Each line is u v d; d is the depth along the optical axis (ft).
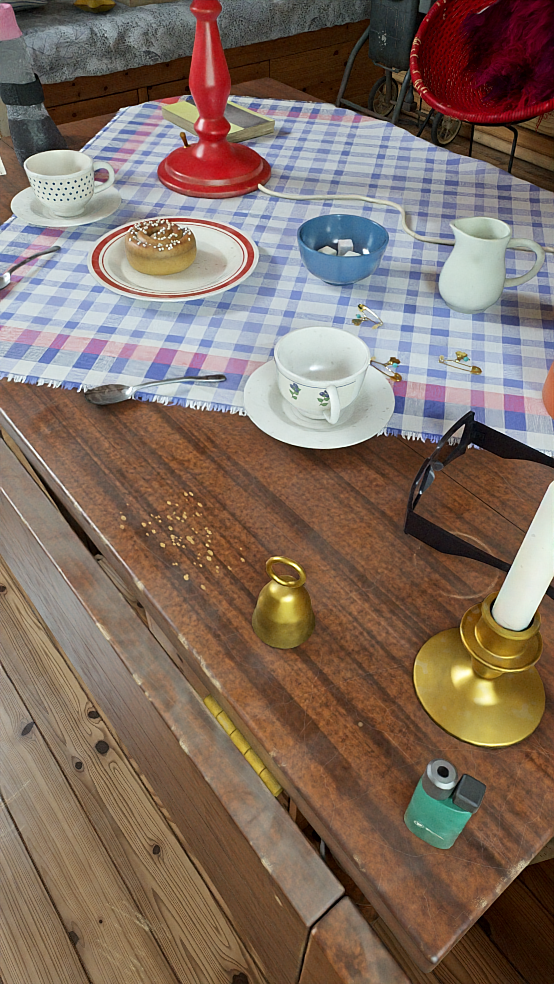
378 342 2.329
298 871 1.313
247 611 1.580
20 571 2.666
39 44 7.551
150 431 2.004
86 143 3.491
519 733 1.373
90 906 3.299
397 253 2.757
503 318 2.439
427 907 1.179
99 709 3.970
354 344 1.994
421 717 1.410
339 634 1.541
